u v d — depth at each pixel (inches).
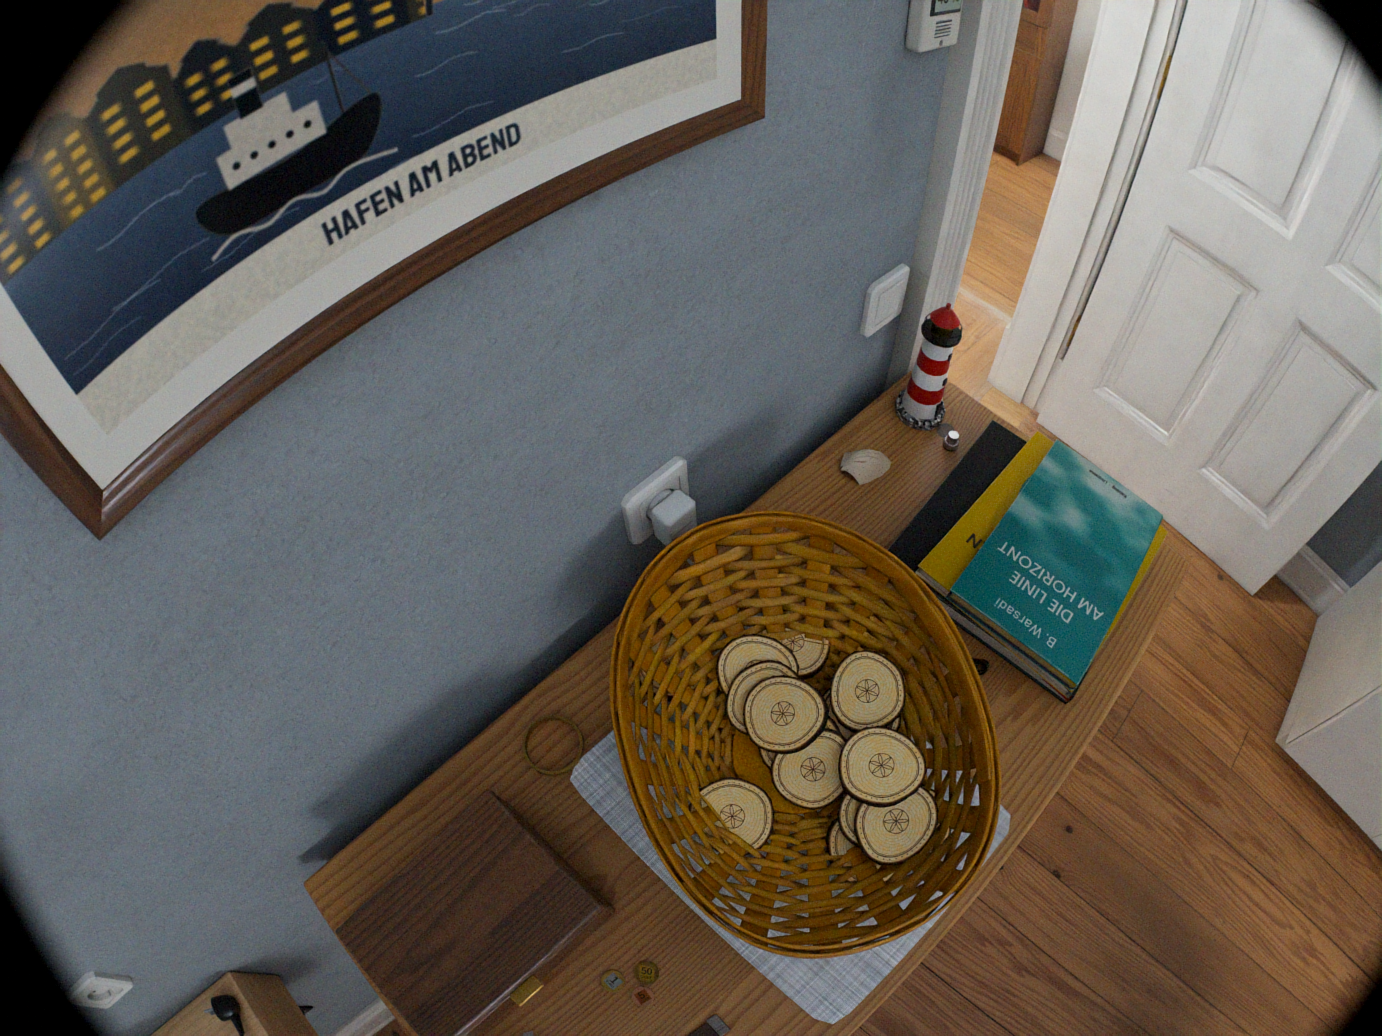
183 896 19.52
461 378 17.81
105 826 14.79
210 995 23.66
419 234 13.45
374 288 13.31
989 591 28.43
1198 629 67.36
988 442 34.64
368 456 16.91
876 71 21.31
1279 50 32.58
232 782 19.11
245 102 8.53
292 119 9.49
